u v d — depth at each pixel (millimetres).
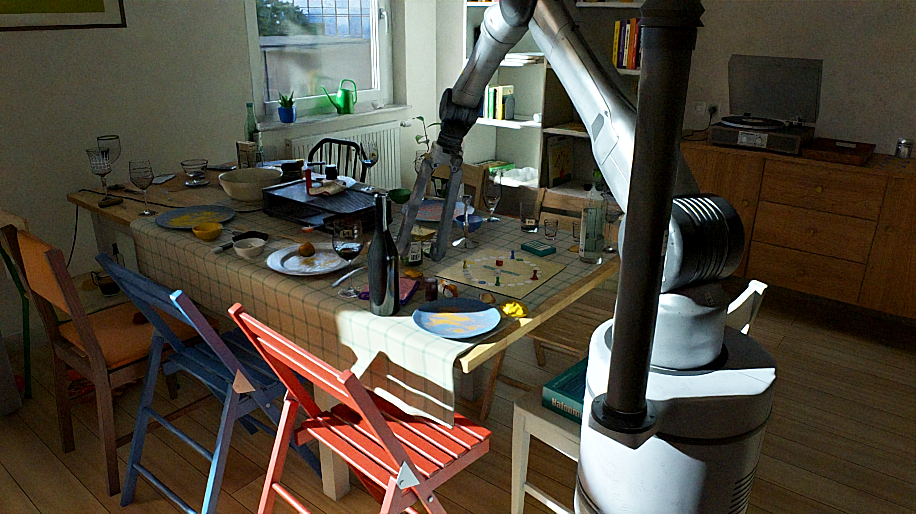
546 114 3755
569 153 4018
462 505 1975
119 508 1932
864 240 2806
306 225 2128
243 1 3420
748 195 3074
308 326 1663
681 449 904
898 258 2739
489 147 4392
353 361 1580
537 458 2190
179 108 3158
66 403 2129
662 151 698
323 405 1865
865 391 2584
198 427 2329
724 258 913
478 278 1757
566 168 4015
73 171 2827
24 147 2645
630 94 1021
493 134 4393
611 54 3735
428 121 4683
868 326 3140
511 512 1864
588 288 1759
